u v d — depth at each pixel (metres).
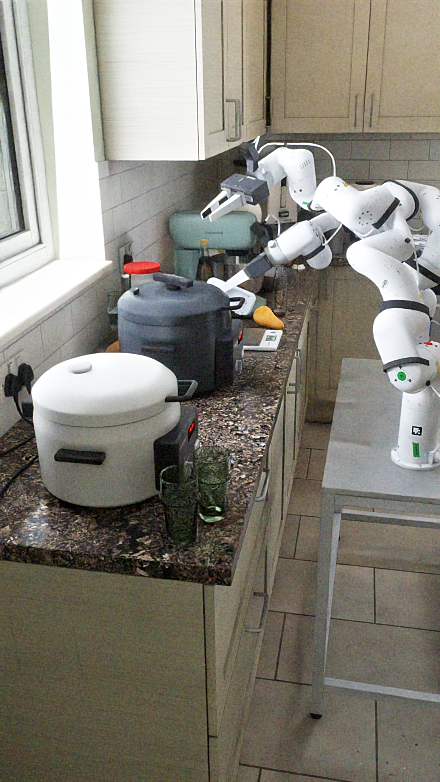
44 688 1.350
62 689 1.342
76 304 1.996
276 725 1.944
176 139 2.096
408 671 2.117
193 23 1.962
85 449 1.241
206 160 3.535
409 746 1.875
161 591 1.198
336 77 3.255
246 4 2.633
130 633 1.250
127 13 1.985
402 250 1.694
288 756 1.853
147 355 1.729
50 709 1.371
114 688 1.313
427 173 3.627
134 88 2.062
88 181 2.112
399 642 2.229
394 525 2.828
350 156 3.667
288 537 2.762
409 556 2.639
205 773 1.358
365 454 1.808
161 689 1.291
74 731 1.383
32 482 1.416
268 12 3.483
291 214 3.471
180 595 1.193
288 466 2.674
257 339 2.154
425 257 2.032
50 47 1.980
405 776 1.794
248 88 2.794
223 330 1.766
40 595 1.256
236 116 2.377
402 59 3.174
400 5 3.093
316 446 3.466
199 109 2.051
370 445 1.853
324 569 1.754
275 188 3.375
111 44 2.026
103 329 2.225
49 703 1.364
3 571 1.250
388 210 1.696
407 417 1.707
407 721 1.950
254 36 2.901
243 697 1.728
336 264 3.291
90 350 2.125
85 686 1.326
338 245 3.328
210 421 1.667
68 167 2.107
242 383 1.882
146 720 1.331
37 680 1.345
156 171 2.689
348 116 3.311
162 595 1.201
